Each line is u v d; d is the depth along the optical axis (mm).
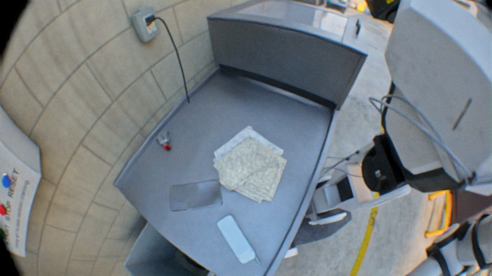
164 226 392
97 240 471
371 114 1754
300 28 410
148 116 636
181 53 639
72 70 233
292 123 575
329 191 579
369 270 905
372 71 2304
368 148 391
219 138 542
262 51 540
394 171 261
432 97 107
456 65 57
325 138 542
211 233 392
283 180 470
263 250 371
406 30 106
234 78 704
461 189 67
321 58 454
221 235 390
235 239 365
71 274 243
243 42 540
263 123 574
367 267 923
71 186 331
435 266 120
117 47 352
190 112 603
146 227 647
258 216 418
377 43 3195
